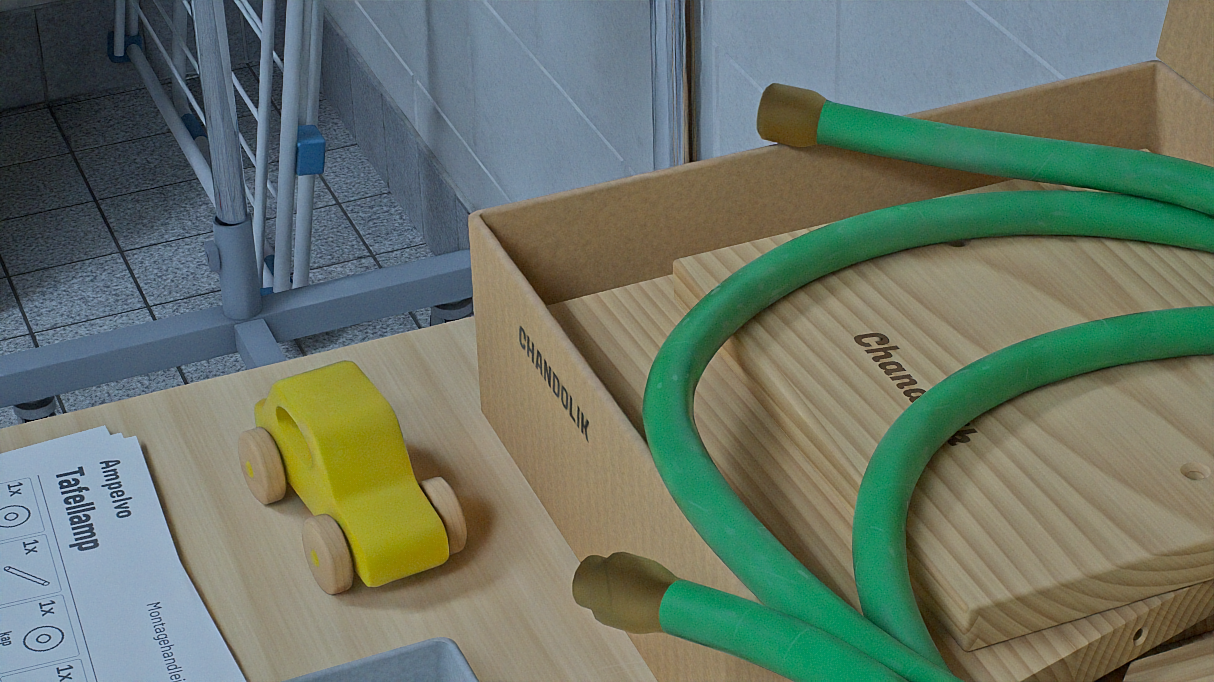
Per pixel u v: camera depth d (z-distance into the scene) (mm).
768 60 1584
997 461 728
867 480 702
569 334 816
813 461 750
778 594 651
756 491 745
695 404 782
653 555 727
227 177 2058
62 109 2672
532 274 847
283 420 814
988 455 731
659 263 863
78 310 2348
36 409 2090
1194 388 755
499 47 2093
